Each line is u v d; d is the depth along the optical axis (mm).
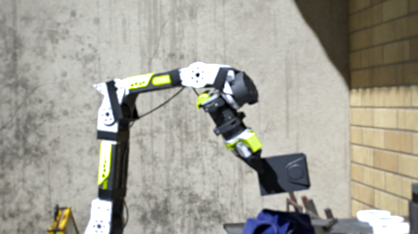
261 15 2565
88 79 2495
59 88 2484
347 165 2613
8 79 2463
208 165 2552
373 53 2348
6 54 2460
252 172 2571
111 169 1618
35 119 2476
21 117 2470
